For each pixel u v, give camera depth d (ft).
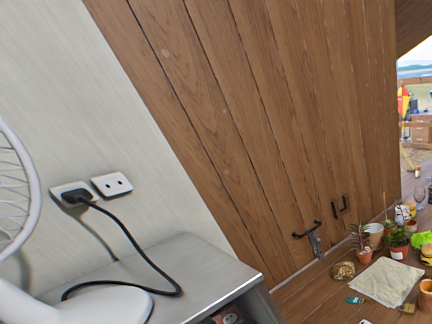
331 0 2.728
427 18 5.322
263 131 2.593
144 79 1.801
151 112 1.884
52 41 1.299
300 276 3.562
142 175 1.741
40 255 1.492
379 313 2.882
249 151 2.544
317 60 2.821
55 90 1.353
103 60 1.450
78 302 1.255
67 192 1.421
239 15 2.124
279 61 2.499
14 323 1.024
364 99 3.588
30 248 1.454
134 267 1.681
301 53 2.650
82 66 1.398
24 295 1.040
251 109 2.434
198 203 2.072
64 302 1.321
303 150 3.049
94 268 1.697
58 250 1.543
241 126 2.411
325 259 3.847
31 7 1.224
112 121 1.552
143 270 1.642
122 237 1.761
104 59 1.451
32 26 1.242
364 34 3.224
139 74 1.774
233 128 2.361
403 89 14.732
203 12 1.938
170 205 1.924
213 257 1.696
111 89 1.508
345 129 3.482
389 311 2.893
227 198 2.519
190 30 1.912
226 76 2.187
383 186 4.681
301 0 2.482
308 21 2.602
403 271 3.426
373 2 3.178
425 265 3.516
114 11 1.601
